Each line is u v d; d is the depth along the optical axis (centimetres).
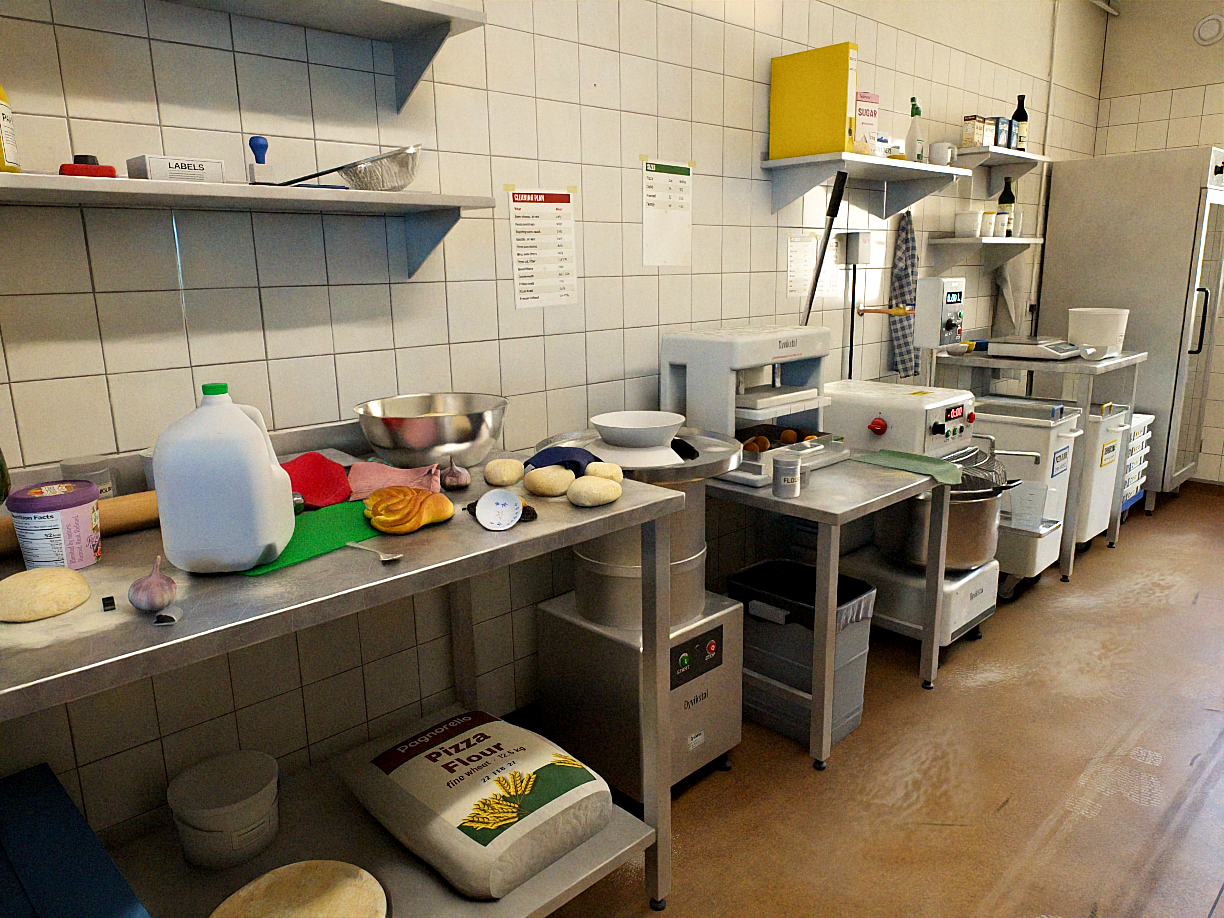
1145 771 221.4
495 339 217.8
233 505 114.8
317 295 183.4
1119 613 319.6
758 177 281.3
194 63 160.3
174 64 158.0
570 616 209.3
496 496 140.4
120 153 154.1
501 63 206.7
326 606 110.5
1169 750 230.6
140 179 134.2
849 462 256.1
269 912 148.3
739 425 271.9
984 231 367.1
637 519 149.6
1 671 91.1
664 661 164.6
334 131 180.7
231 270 170.4
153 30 154.9
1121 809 206.4
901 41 329.5
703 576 210.2
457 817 159.8
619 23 230.6
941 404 273.4
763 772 224.0
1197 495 474.2
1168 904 175.9
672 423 210.8
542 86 216.1
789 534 326.1
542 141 218.6
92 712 164.7
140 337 160.8
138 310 159.9
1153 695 259.6
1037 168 436.7
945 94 359.4
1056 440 313.7
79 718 163.3
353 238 187.2
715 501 291.1
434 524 140.5
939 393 284.3
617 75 232.7
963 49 365.3
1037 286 459.5
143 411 163.1
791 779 220.7
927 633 262.0
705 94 257.9
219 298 169.6
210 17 161.0
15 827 135.7
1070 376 415.2
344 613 112.5
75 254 151.6
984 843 195.3
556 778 169.3
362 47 182.2
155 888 157.4
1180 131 456.9
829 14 295.0
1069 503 344.5
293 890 153.5
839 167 267.4
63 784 163.0
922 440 268.3
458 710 208.2
